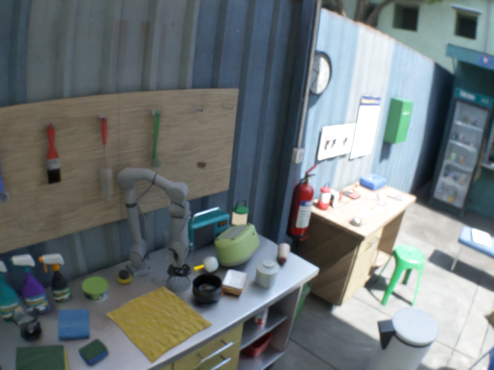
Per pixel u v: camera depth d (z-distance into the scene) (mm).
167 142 1479
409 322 1650
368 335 2332
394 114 3214
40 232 1142
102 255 1452
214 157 1723
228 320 1268
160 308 1266
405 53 3234
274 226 2289
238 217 1840
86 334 1032
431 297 2795
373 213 2538
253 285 1496
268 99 1891
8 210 1011
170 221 1702
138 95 1288
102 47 1126
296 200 2265
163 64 1360
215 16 1452
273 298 1430
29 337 931
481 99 4008
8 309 961
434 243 3805
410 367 1593
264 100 1890
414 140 4347
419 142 4630
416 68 3586
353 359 2098
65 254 1298
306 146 2380
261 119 1931
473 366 1796
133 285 1371
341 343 2247
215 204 1908
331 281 2492
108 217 1374
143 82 1316
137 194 1452
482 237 3040
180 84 1455
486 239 3002
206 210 1844
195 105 1520
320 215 2417
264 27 1698
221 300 1375
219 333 1218
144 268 1455
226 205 1979
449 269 3264
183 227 1337
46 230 1161
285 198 2181
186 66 1427
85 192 1253
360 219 2327
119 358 993
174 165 1553
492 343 2152
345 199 2740
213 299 1326
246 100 1769
